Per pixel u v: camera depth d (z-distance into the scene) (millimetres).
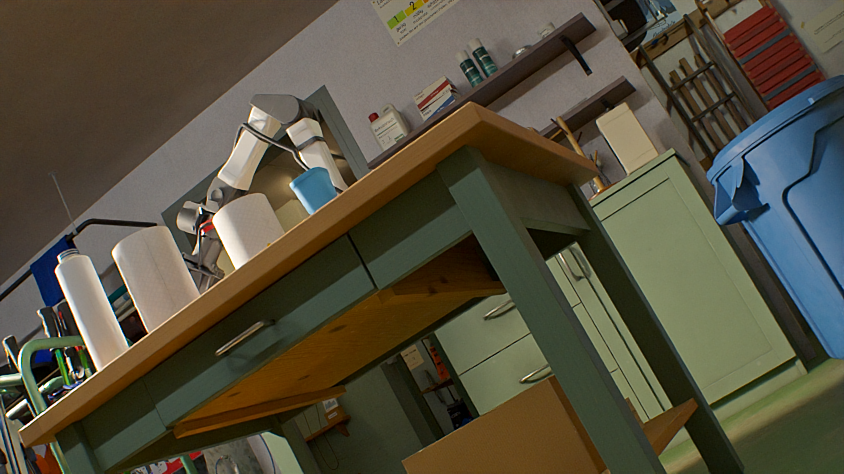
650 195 3090
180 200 4377
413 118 3904
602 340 3138
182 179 4379
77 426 1689
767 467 1744
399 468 5697
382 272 1452
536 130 3562
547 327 1325
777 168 2537
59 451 1843
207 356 1577
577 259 3186
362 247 1466
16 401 4372
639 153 3150
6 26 3018
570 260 3188
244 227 1836
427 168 1396
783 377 2926
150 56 3680
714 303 2998
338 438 5870
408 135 3668
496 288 1939
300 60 4130
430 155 1358
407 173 1374
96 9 3212
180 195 4381
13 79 3311
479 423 1457
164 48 3681
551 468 1405
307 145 1940
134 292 1729
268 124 1978
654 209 3083
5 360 4856
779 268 2715
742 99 5070
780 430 2094
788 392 2704
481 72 3786
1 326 4871
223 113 4291
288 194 5926
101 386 1602
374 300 1525
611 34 3573
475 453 1461
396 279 1444
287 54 4158
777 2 5223
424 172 1407
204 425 1684
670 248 3060
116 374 1588
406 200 1438
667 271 3062
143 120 4119
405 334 2004
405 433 5685
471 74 3666
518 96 3722
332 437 5887
